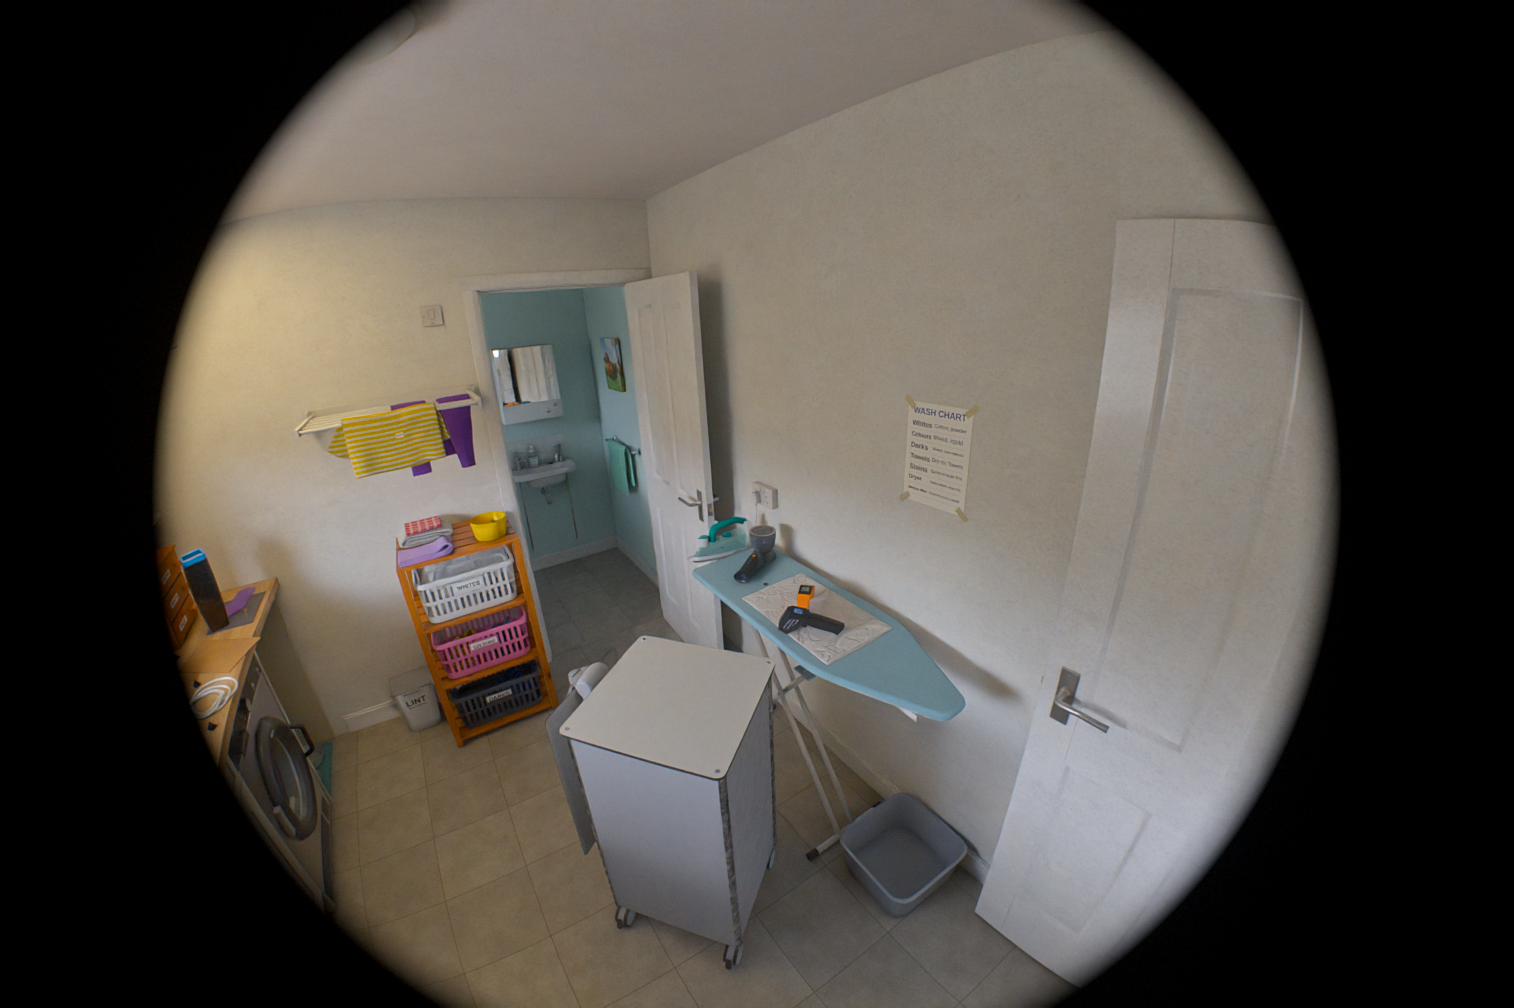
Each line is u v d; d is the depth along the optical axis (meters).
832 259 1.584
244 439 1.836
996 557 1.343
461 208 2.081
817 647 1.520
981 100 1.067
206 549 1.824
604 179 2.050
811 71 1.132
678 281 2.066
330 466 2.056
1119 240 0.830
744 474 2.325
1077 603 1.058
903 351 1.444
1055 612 1.230
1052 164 0.987
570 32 0.874
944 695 1.305
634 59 1.022
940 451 1.416
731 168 1.889
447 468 2.339
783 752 2.228
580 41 0.915
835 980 1.357
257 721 1.492
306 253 1.800
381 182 1.661
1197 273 0.744
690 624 2.849
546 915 1.565
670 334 2.249
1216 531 0.813
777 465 2.091
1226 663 0.827
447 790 2.047
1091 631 1.043
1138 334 0.847
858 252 1.491
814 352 1.753
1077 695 1.097
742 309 2.046
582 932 1.515
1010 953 1.363
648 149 1.693
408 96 1.026
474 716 2.316
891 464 1.580
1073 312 1.038
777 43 0.986
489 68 0.972
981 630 1.433
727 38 0.956
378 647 2.347
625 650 2.967
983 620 1.421
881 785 1.966
